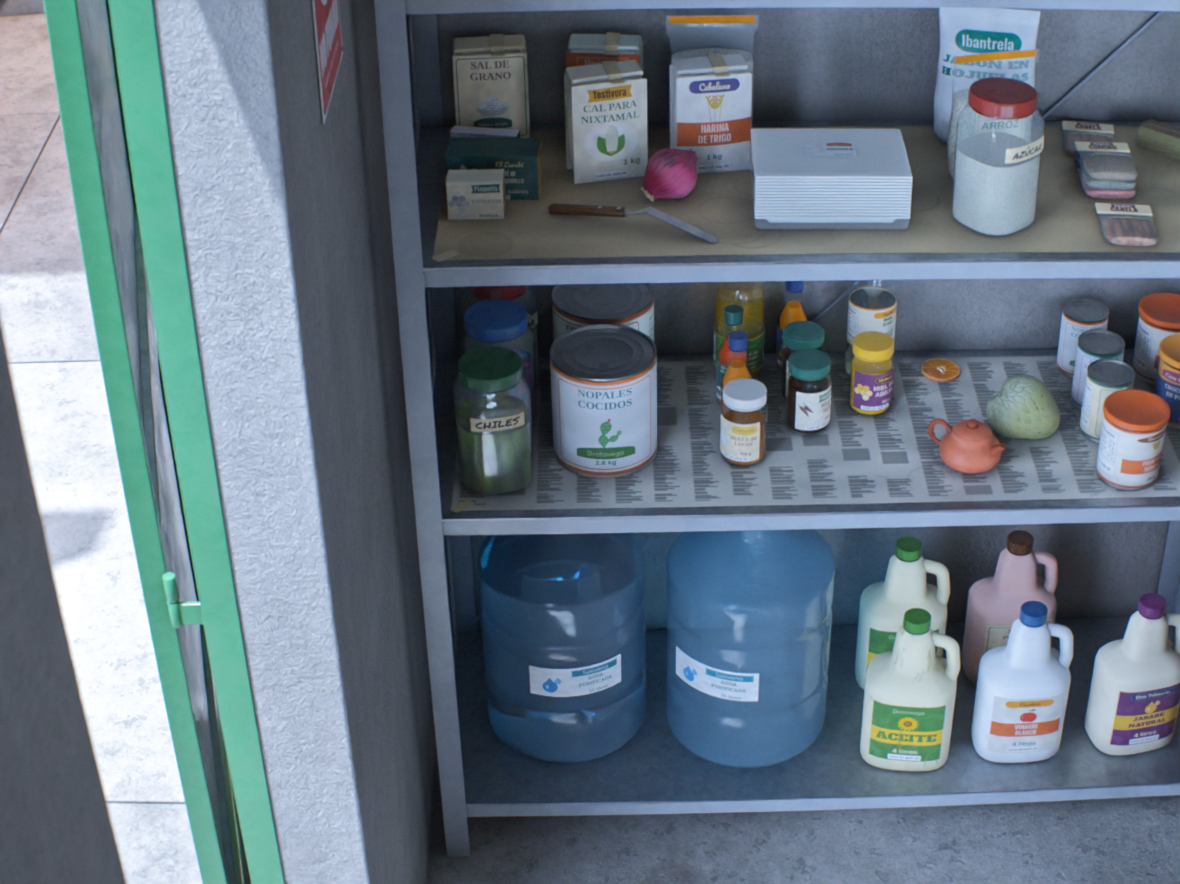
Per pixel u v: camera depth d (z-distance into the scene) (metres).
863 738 3.359
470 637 3.674
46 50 6.285
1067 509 2.986
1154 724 3.332
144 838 3.423
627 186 2.940
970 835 3.392
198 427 2.175
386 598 2.856
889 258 2.754
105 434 4.458
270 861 2.550
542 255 2.776
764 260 2.754
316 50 2.221
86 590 3.997
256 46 1.929
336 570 2.346
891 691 3.270
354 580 2.508
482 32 3.040
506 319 3.067
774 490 3.034
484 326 3.052
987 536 3.575
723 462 3.096
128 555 4.091
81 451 4.405
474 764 3.398
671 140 2.989
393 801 2.873
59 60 1.958
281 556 2.277
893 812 3.446
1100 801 3.446
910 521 2.997
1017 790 3.311
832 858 3.360
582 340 3.068
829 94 3.097
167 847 3.406
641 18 3.027
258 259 2.062
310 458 2.201
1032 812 3.432
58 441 4.439
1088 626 3.654
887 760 3.346
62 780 1.144
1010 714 3.297
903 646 3.249
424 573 3.044
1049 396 3.096
